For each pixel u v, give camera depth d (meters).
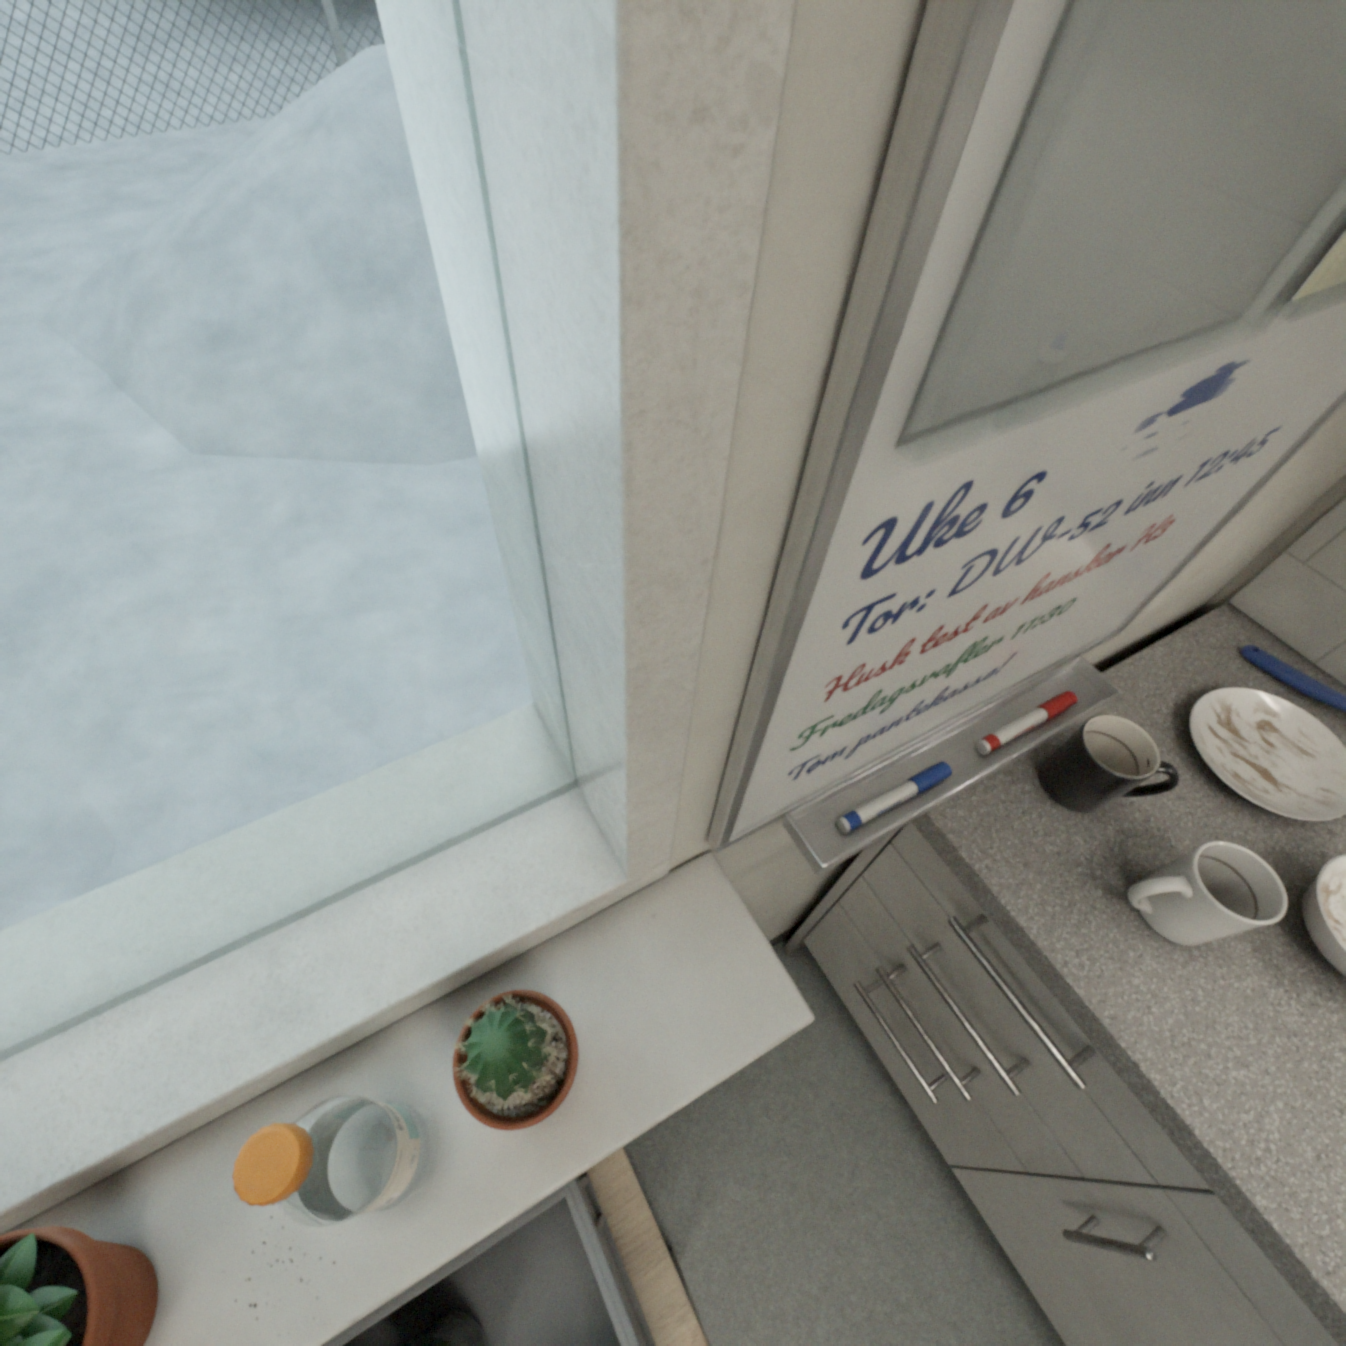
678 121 0.149
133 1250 0.459
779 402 0.240
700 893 0.619
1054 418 0.318
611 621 0.303
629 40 0.134
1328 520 0.816
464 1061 0.486
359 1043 0.546
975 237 0.207
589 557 0.295
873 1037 1.266
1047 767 0.770
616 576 0.271
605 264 0.175
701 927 0.602
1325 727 0.805
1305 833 0.751
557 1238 0.617
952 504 0.333
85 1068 0.491
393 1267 0.467
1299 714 0.819
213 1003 0.516
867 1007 1.235
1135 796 0.746
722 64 0.145
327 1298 0.457
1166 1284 0.769
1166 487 0.471
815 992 1.485
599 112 0.150
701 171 0.160
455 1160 0.502
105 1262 0.407
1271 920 0.600
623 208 0.158
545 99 0.169
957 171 0.186
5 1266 0.379
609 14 0.133
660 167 0.155
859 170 0.187
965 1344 1.162
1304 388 0.458
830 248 0.201
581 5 0.140
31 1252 0.385
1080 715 0.682
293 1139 0.325
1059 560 0.476
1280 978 0.662
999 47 0.165
